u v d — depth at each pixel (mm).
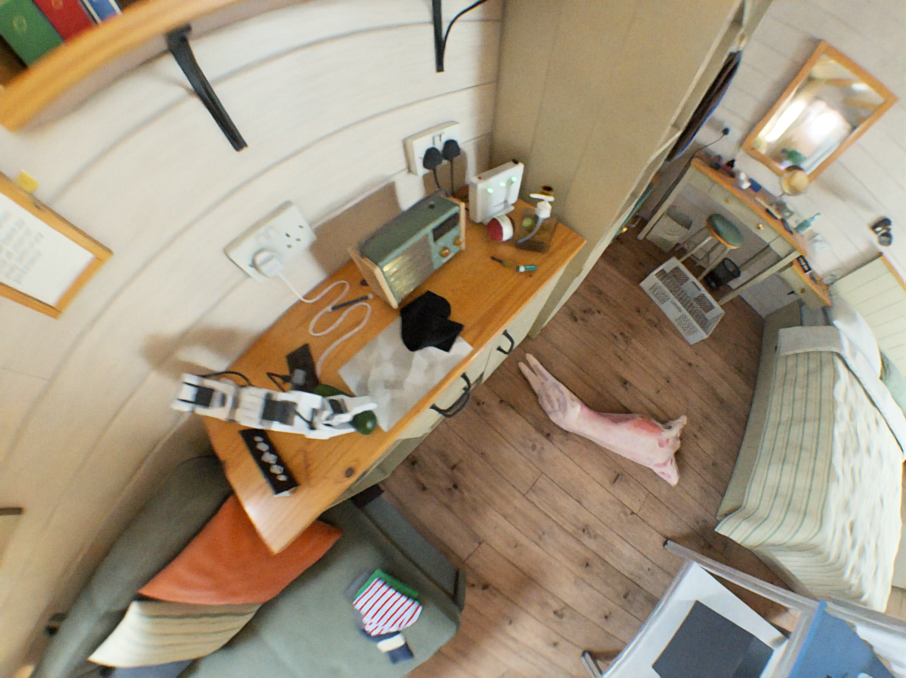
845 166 548
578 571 886
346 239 507
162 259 224
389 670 422
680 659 456
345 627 474
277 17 143
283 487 324
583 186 536
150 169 153
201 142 185
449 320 484
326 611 488
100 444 217
